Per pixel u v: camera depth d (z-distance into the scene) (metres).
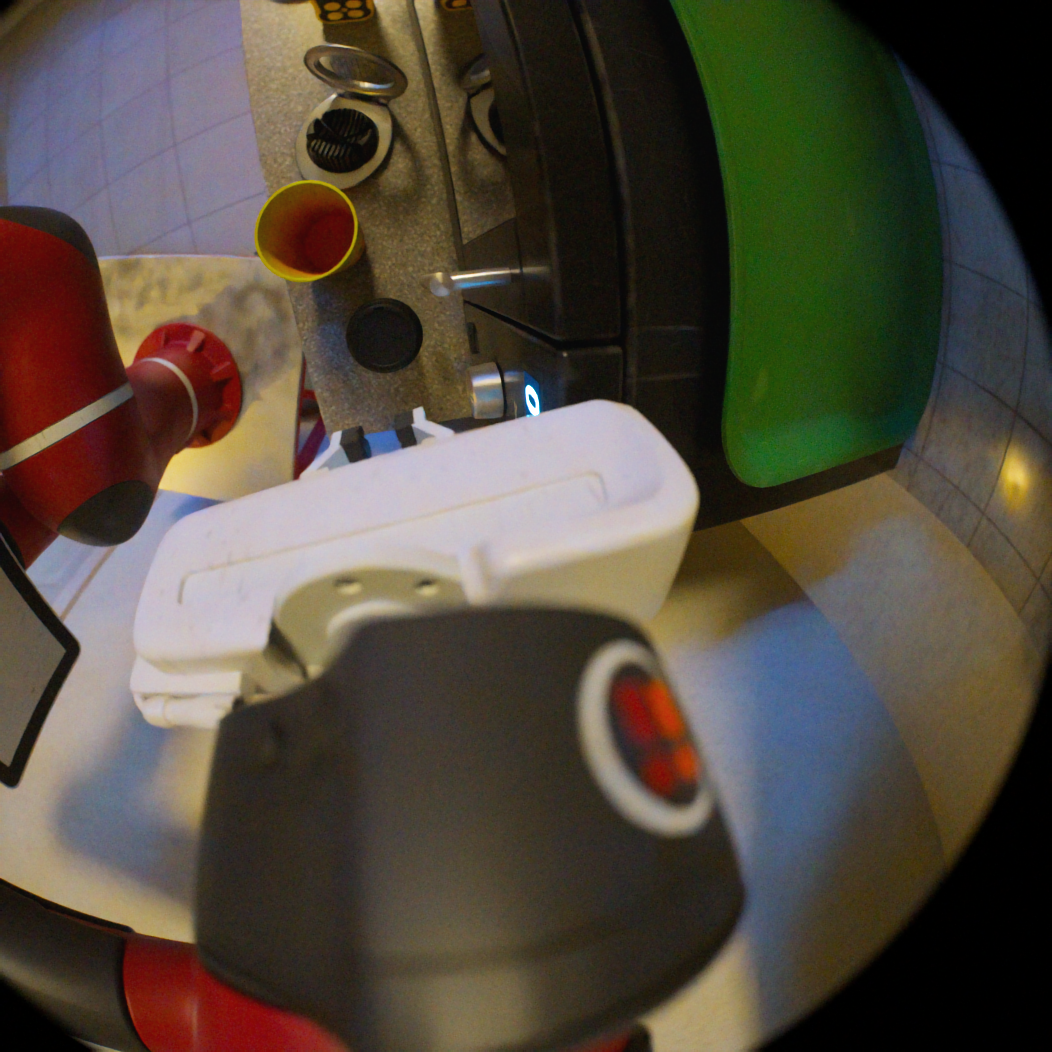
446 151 0.248
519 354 0.196
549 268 0.123
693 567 0.460
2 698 0.140
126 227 0.897
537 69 0.076
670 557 0.083
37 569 0.757
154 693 0.100
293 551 0.117
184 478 0.601
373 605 0.094
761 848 0.152
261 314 0.471
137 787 0.289
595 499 0.100
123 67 0.478
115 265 0.393
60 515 0.198
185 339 0.467
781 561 0.411
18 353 0.138
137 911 0.153
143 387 0.360
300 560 0.113
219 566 0.119
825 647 0.284
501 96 0.101
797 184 0.080
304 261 0.323
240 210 0.951
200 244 0.993
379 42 0.208
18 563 0.191
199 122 0.735
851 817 0.115
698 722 0.287
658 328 0.129
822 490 0.181
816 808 0.150
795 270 0.105
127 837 0.229
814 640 0.300
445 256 0.353
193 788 0.299
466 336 0.401
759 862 0.142
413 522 0.113
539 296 0.142
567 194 0.104
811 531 0.347
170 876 0.202
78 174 0.709
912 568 0.175
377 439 1.011
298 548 0.116
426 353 0.409
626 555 0.078
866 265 0.092
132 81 0.540
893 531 0.206
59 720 0.353
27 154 0.540
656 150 0.089
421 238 0.341
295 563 0.113
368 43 0.207
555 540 0.078
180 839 0.243
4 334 0.126
